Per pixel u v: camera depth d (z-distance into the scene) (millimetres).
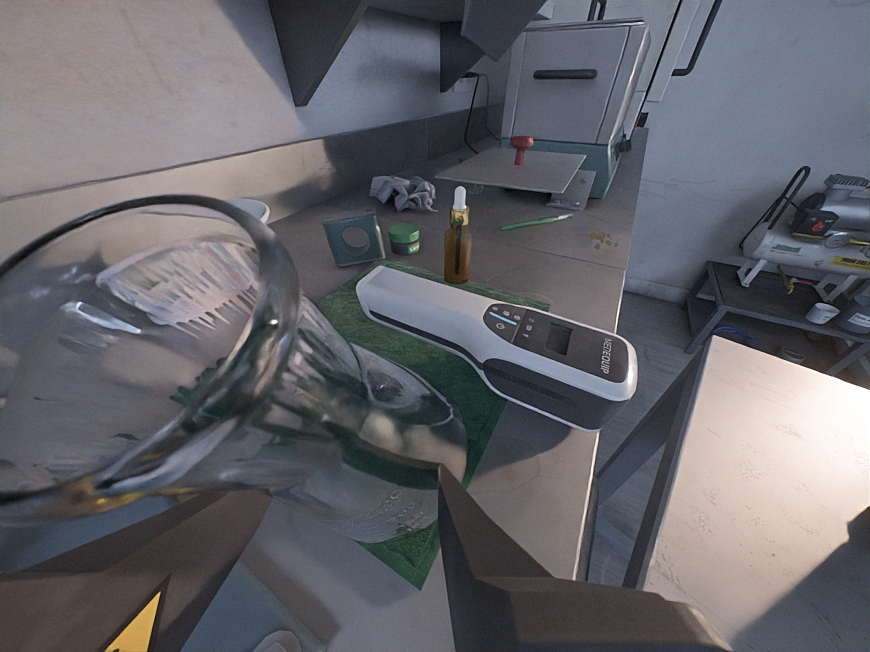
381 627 143
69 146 342
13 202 302
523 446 211
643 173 1524
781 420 295
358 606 149
